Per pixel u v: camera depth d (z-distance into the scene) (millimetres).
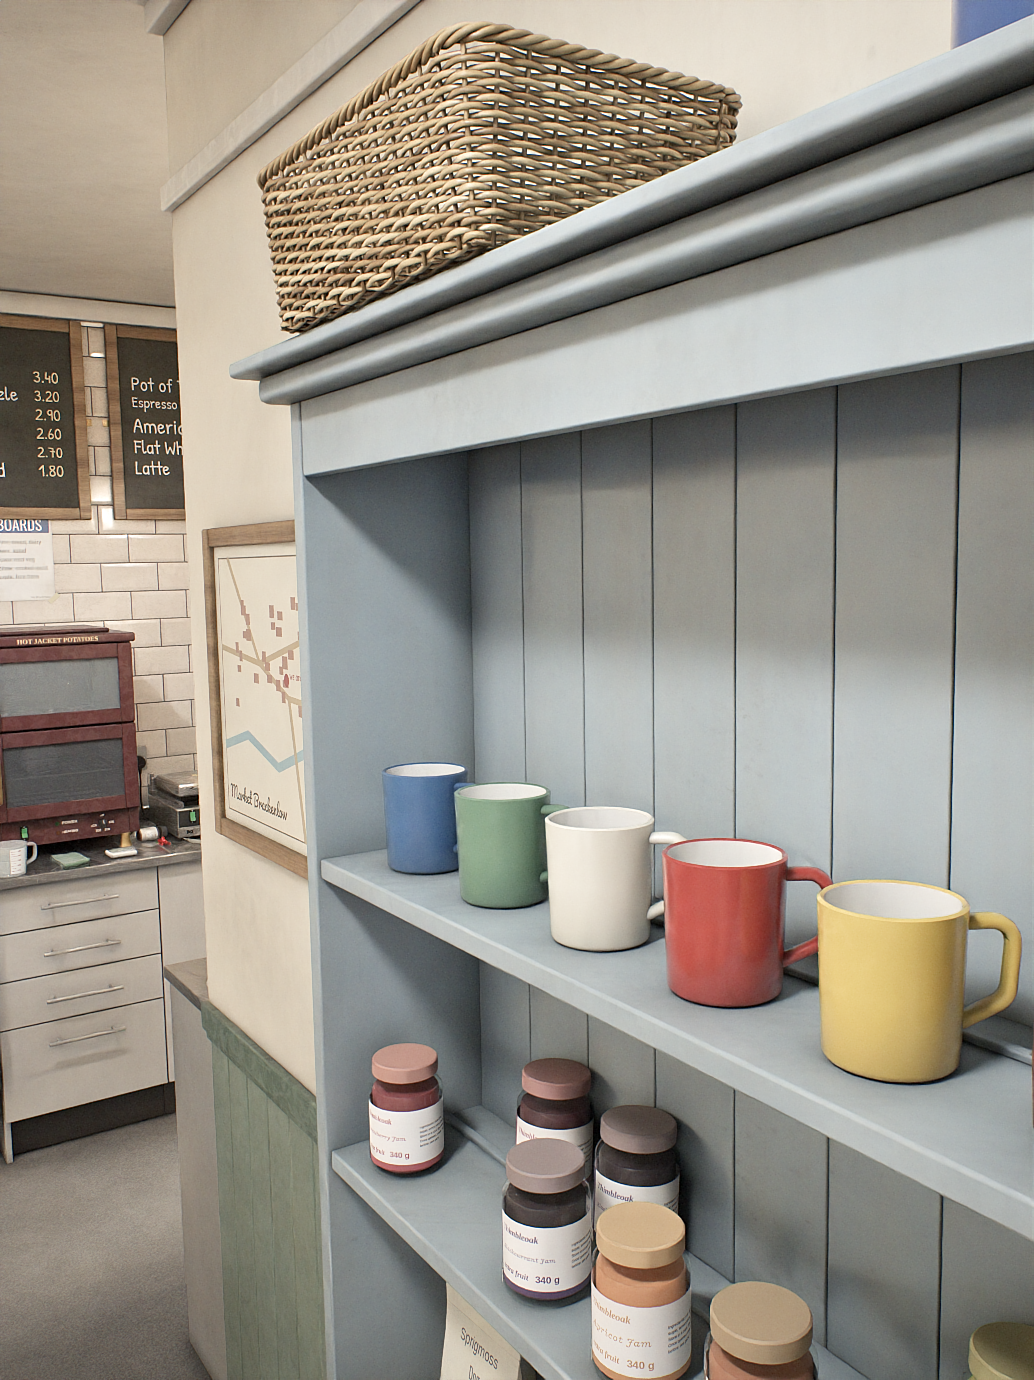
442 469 1198
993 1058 669
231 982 2015
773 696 875
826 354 578
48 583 4128
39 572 4109
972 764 736
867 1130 597
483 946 904
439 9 1227
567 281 704
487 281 760
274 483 1692
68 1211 3354
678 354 667
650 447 971
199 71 1821
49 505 4099
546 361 774
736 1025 724
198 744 2069
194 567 2016
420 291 811
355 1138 1205
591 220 649
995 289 499
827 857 842
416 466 1181
